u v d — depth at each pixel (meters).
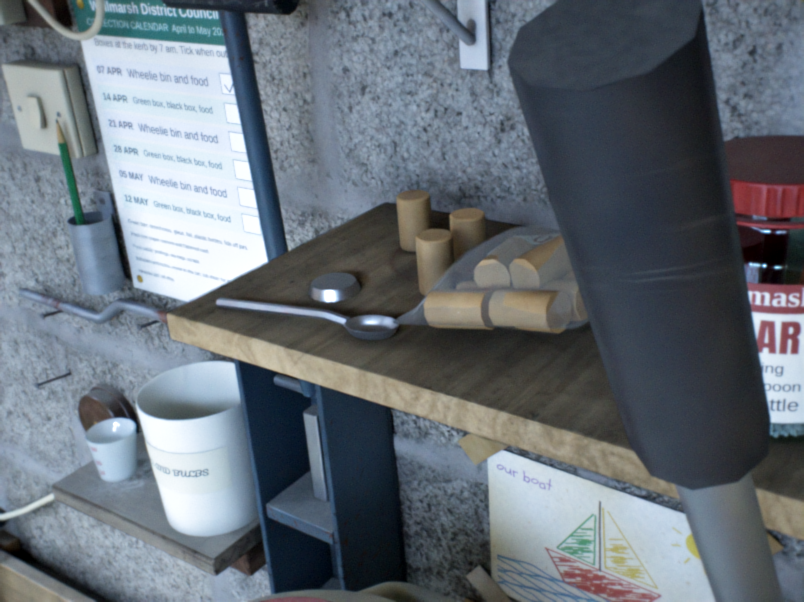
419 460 0.895
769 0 0.578
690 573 0.760
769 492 0.426
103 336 1.128
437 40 0.718
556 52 0.148
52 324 1.181
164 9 0.866
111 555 1.312
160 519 0.982
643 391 0.186
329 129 0.809
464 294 0.554
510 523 0.853
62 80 0.957
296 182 0.855
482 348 0.559
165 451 0.915
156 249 1.003
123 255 1.047
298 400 0.928
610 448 0.465
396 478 0.918
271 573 0.946
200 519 0.943
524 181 0.718
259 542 0.988
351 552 0.882
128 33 0.905
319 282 0.644
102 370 1.156
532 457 0.814
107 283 1.024
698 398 0.183
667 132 0.144
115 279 1.028
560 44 0.149
